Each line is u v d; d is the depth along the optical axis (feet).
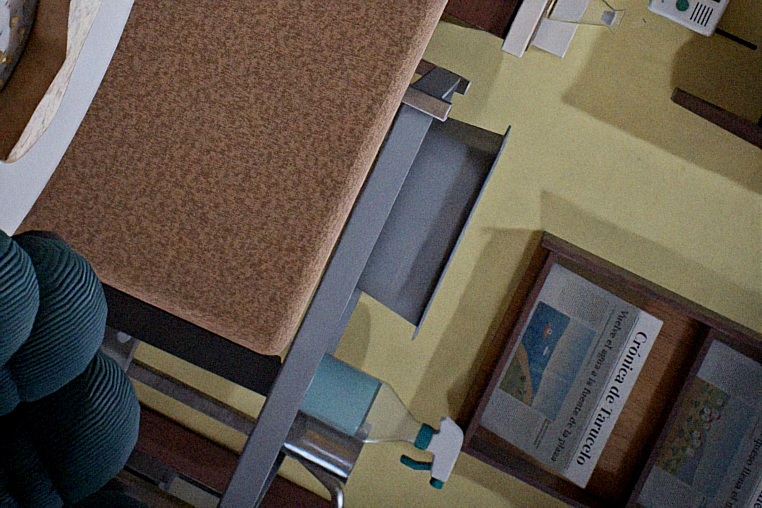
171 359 8.753
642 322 8.151
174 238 2.907
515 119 8.475
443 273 6.994
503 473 8.521
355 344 8.615
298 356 7.024
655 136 8.379
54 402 0.461
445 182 7.061
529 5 6.829
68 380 0.441
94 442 0.463
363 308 8.605
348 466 7.906
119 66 2.898
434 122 7.533
